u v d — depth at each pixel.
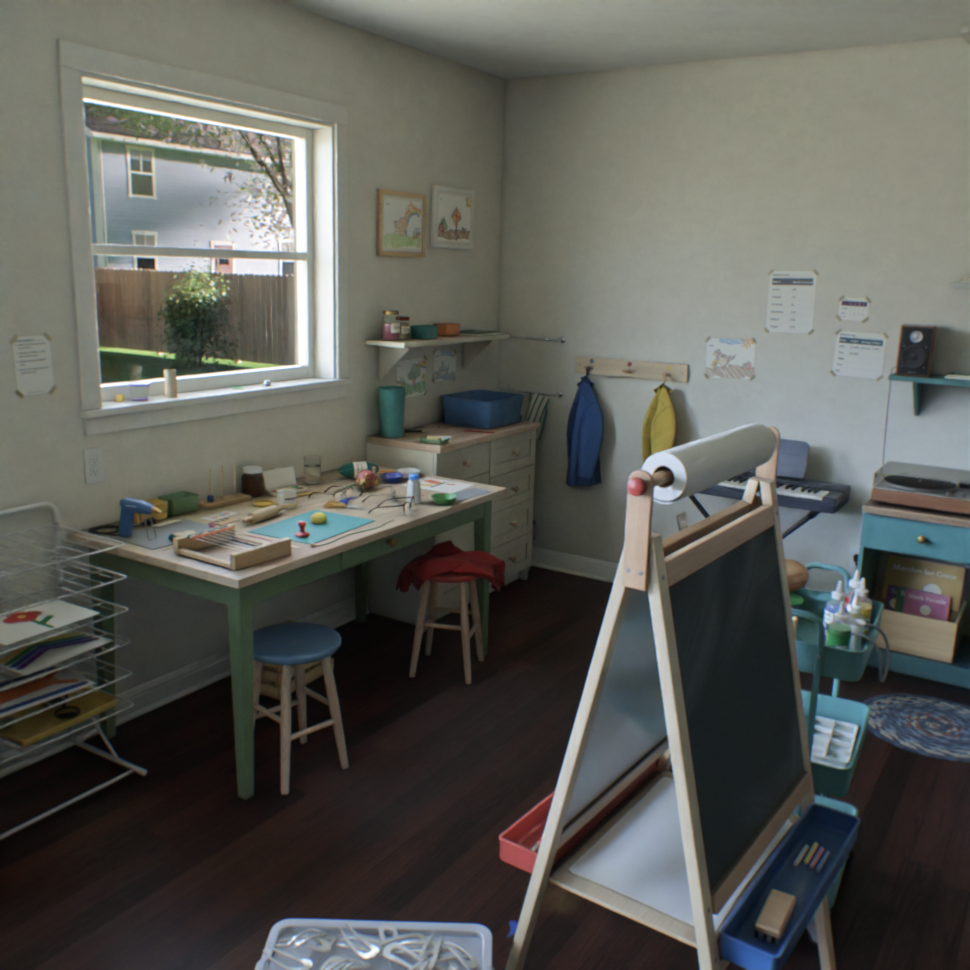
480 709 3.630
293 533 3.228
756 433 1.949
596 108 4.762
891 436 4.289
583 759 1.850
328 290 4.113
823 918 2.172
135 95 3.284
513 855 1.958
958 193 3.985
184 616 3.651
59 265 3.013
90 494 3.225
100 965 2.265
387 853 2.727
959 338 4.076
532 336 5.176
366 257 4.255
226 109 3.553
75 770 3.119
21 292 2.919
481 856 2.725
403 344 4.219
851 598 2.478
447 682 3.857
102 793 2.990
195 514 3.444
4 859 2.650
